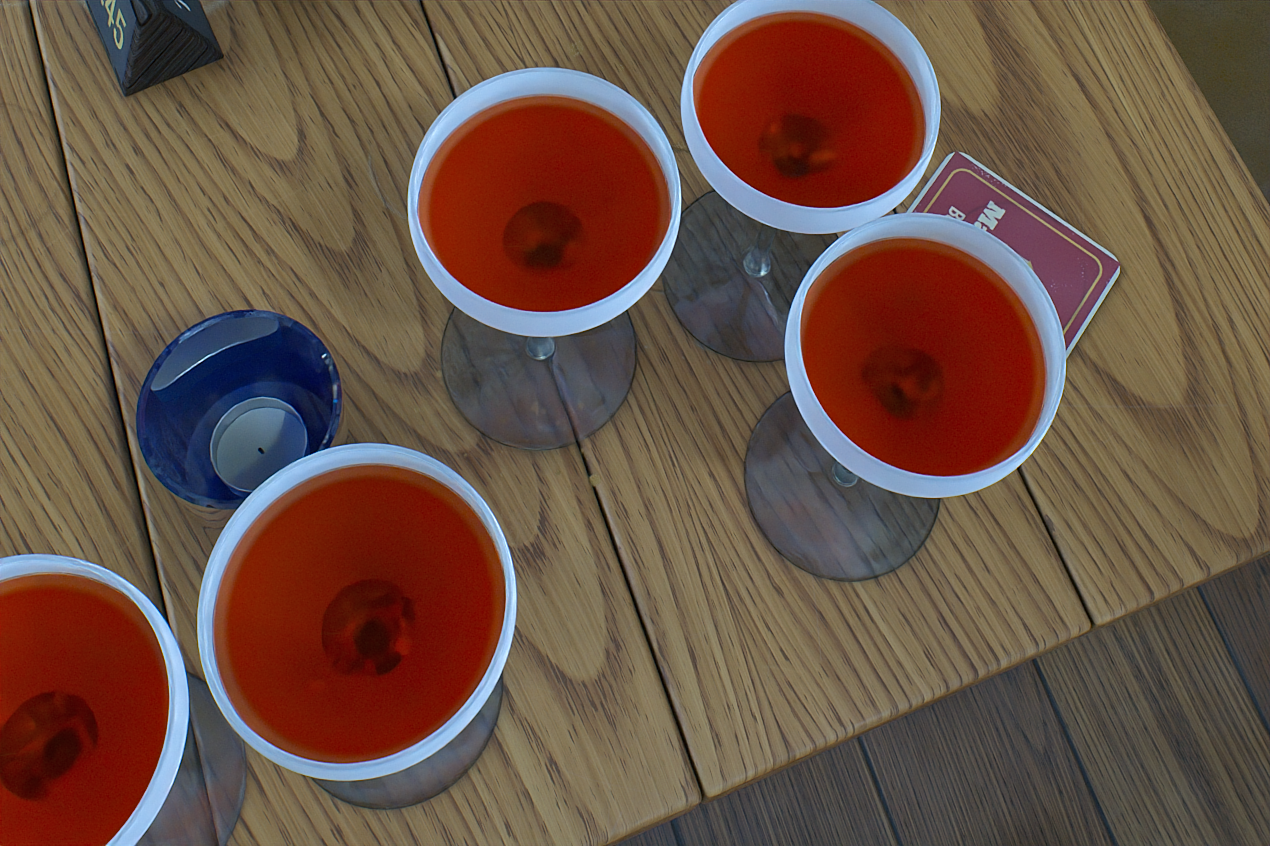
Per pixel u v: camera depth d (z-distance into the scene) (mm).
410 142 748
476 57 773
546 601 652
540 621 647
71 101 742
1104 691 1362
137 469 663
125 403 675
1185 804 1323
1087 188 770
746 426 696
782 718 638
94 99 743
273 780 610
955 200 758
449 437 681
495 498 670
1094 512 691
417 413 685
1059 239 753
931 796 1308
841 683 646
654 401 697
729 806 1290
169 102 746
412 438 679
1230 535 692
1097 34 814
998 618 665
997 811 1307
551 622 648
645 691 638
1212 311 744
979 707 1346
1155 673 1373
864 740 1324
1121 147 783
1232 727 1357
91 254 706
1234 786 1334
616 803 617
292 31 771
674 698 638
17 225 710
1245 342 738
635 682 639
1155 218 765
